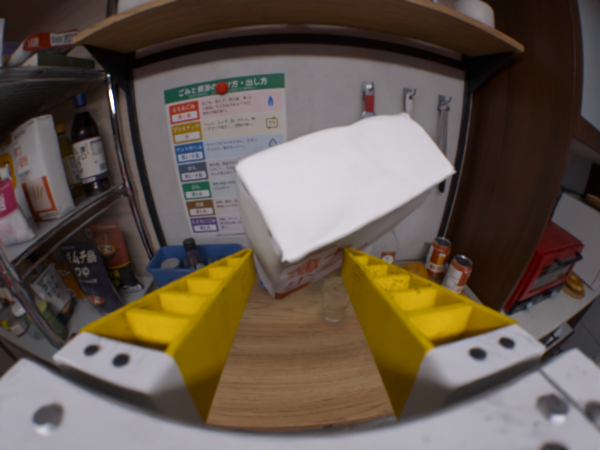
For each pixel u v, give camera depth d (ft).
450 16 0.768
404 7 0.816
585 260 1.538
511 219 1.362
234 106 1.517
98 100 1.347
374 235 0.528
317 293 1.981
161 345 0.195
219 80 1.406
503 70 1.114
